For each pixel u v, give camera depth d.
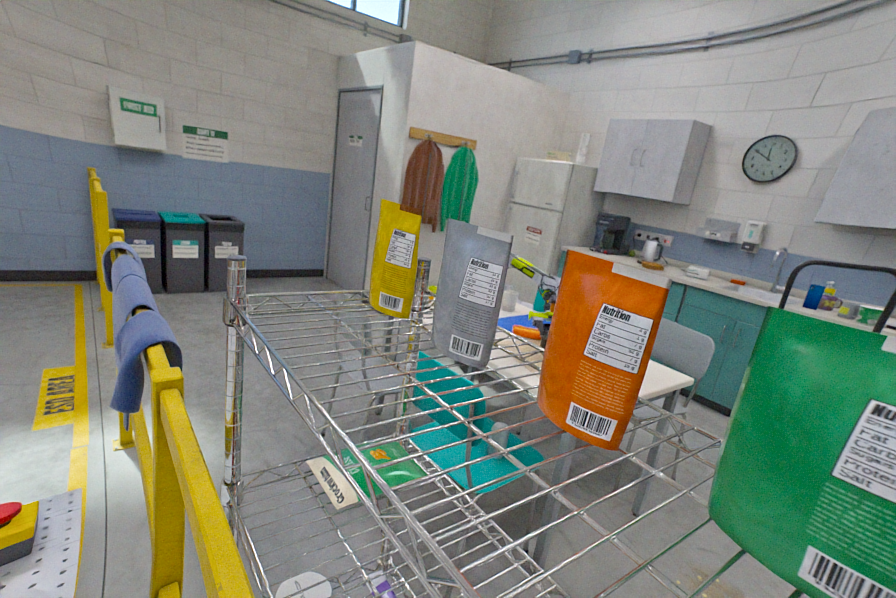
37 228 4.060
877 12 3.295
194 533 0.622
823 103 3.421
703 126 3.884
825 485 0.293
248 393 2.836
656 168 4.038
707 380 3.538
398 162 4.201
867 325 2.861
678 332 2.550
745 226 3.808
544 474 2.478
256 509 1.955
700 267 3.822
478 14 5.850
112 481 2.003
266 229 5.132
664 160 3.979
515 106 4.700
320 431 2.561
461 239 0.580
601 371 0.420
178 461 0.714
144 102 4.052
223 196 4.784
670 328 2.596
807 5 3.513
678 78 4.167
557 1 5.152
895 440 0.277
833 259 3.392
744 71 3.769
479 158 4.633
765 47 3.668
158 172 4.399
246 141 4.754
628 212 4.617
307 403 0.455
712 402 3.585
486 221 4.938
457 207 4.524
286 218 5.222
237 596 0.501
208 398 2.719
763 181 3.657
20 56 3.790
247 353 3.362
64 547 0.881
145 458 1.348
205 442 2.330
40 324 3.356
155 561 0.970
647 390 1.861
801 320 0.314
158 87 4.215
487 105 4.498
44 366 2.826
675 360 2.547
